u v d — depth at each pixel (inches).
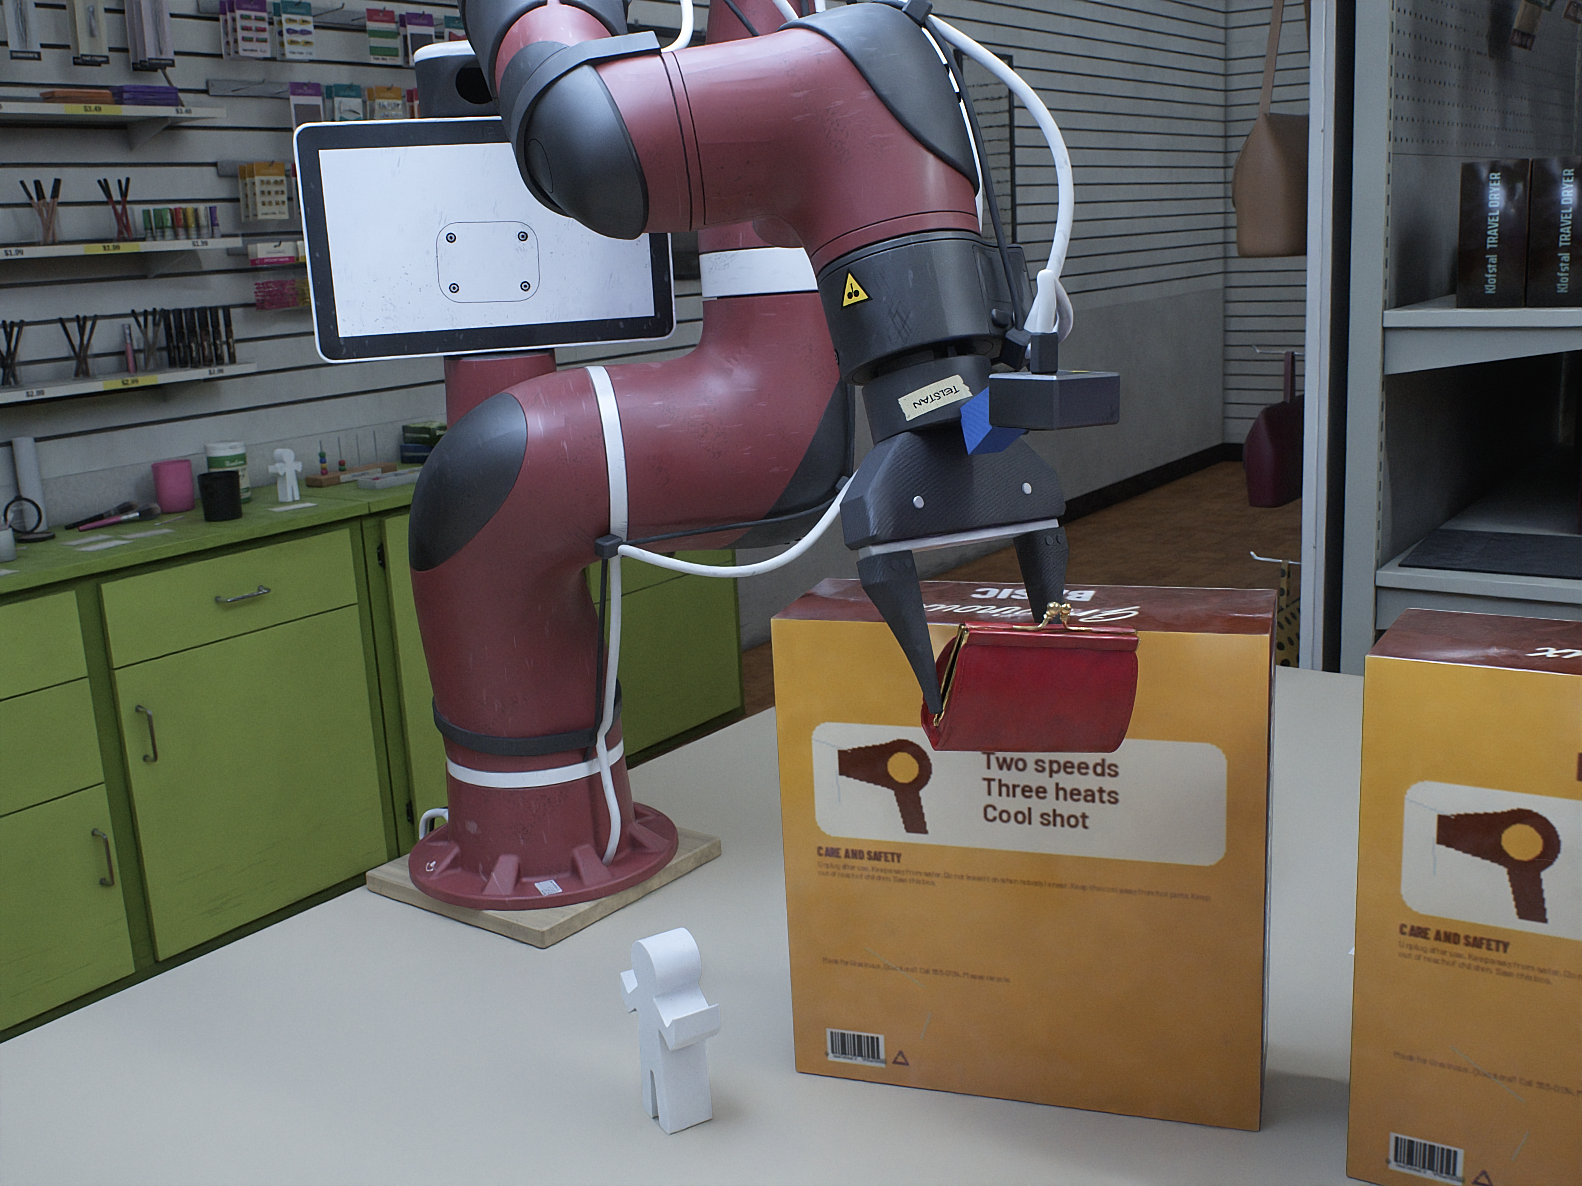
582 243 44.07
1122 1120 33.73
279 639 122.04
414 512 42.43
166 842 115.48
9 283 119.69
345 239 42.31
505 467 40.57
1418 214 79.76
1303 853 47.13
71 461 124.55
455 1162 33.45
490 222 43.27
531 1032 38.86
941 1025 34.85
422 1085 36.62
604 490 40.87
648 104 28.10
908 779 33.76
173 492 126.46
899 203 28.40
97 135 123.80
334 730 127.14
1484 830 28.40
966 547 243.54
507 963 42.67
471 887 45.31
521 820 45.37
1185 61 295.58
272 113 136.62
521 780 45.18
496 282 43.63
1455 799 28.56
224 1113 35.80
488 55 31.32
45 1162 34.13
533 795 45.29
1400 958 29.74
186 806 116.60
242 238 135.35
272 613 121.30
